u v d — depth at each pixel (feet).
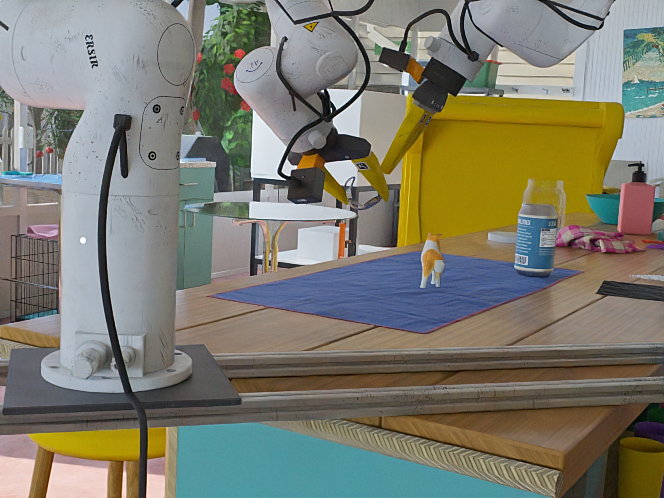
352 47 3.627
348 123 19.258
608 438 2.789
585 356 3.277
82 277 2.422
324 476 2.925
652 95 26.399
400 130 4.246
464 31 4.008
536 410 2.727
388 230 29.904
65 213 2.452
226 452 3.121
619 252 6.481
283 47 3.810
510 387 2.711
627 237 7.574
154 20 2.335
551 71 30.854
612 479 5.810
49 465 5.243
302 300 4.207
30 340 3.377
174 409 2.409
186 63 2.437
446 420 2.591
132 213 2.398
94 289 2.415
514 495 2.600
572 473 2.470
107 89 2.325
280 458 3.007
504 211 12.084
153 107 2.374
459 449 2.496
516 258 5.277
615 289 4.943
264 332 3.550
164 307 2.505
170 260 2.509
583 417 2.682
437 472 2.718
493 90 27.826
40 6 2.460
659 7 26.166
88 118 2.361
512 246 6.598
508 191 12.041
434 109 4.301
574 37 3.981
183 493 3.237
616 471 5.953
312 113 3.839
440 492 2.719
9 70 2.484
